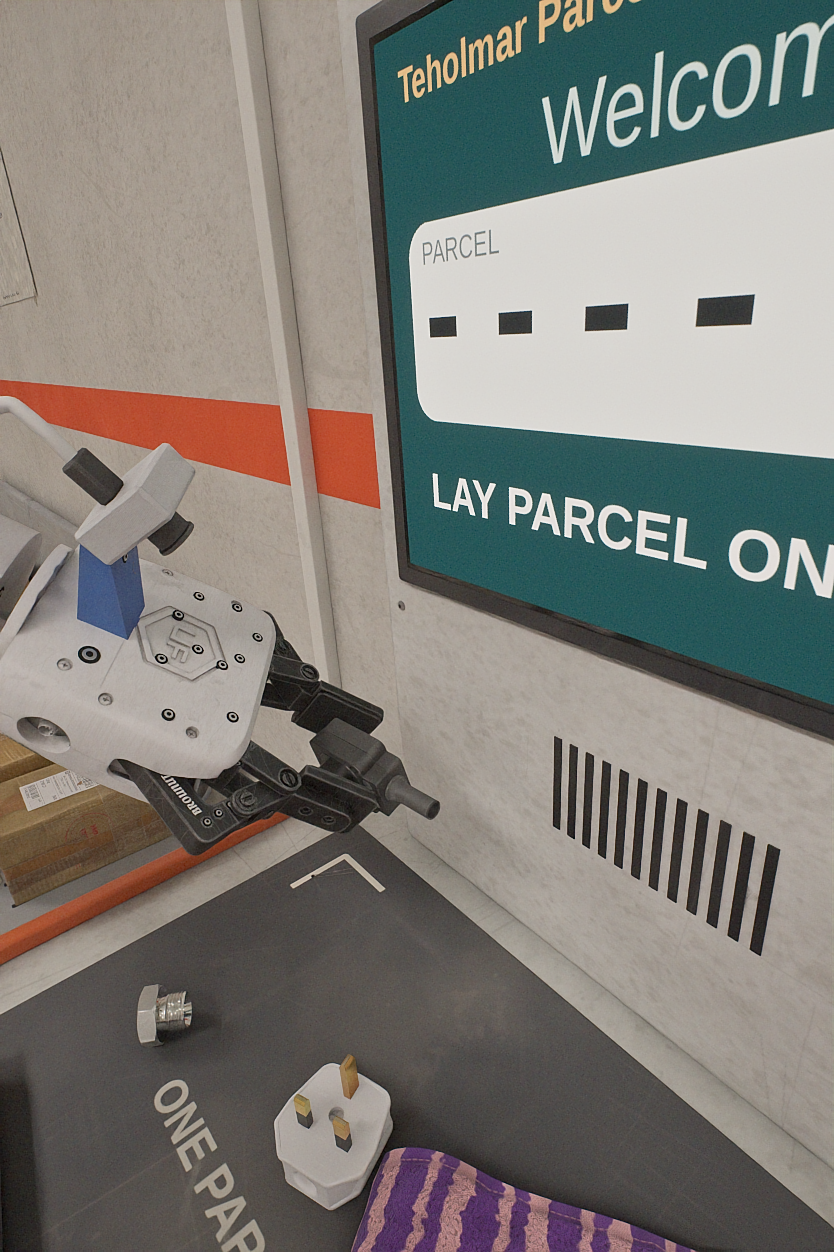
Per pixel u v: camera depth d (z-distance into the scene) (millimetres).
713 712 293
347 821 325
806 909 287
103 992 431
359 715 366
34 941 466
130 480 250
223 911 486
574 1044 382
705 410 249
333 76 496
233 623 331
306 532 697
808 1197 312
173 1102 367
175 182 725
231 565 920
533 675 375
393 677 681
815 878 279
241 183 629
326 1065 356
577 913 407
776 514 240
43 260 1164
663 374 257
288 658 359
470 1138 341
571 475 304
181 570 1087
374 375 404
